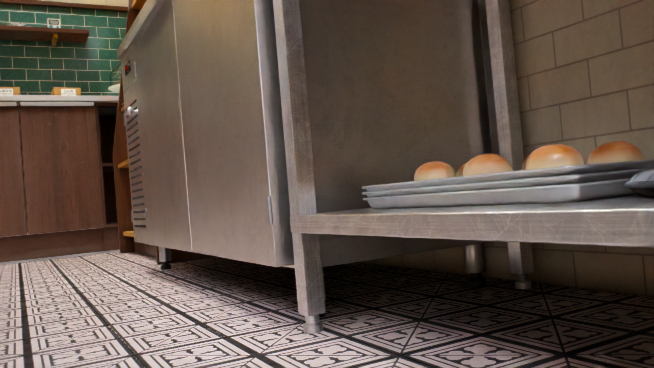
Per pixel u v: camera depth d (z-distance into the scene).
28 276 2.379
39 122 3.233
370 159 1.123
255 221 1.091
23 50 3.740
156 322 1.190
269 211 1.019
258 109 1.043
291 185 0.997
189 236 1.512
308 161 0.993
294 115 0.986
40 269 2.663
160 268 2.266
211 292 1.536
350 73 1.114
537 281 1.268
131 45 2.058
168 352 0.933
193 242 1.482
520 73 1.274
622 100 1.066
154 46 1.728
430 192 0.834
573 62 1.153
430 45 1.209
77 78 3.883
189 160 1.466
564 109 1.179
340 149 1.093
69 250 3.326
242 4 1.080
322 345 0.898
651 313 0.920
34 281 2.168
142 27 1.796
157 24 1.678
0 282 2.232
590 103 1.125
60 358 0.951
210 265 2.224
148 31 1.787
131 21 3.378
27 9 3.764
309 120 1.000
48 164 3.242
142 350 0.961
